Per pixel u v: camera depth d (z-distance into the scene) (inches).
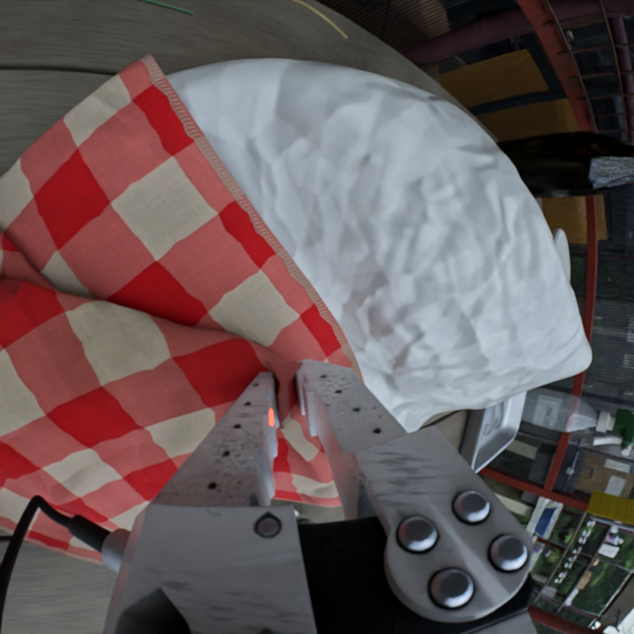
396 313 4.86
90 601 4.83
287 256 4.82
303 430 4.37
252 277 4.58
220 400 4.10
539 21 6.44
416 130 3.47
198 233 4.02
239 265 4.45
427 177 3.63
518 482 31.49
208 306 4.24
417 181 3.68
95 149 3.17
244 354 3.90
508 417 19.78
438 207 3.76
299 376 3.92
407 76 10.00
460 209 3.70
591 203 26.02
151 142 3.36
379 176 3.77
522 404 19.17
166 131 3.37
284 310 4.95
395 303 4.75
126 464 4.20
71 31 3.66
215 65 3.43
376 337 5.40
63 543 4.62
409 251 4.19
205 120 3.64
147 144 3.35
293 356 5.11
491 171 3.45
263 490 2.76
